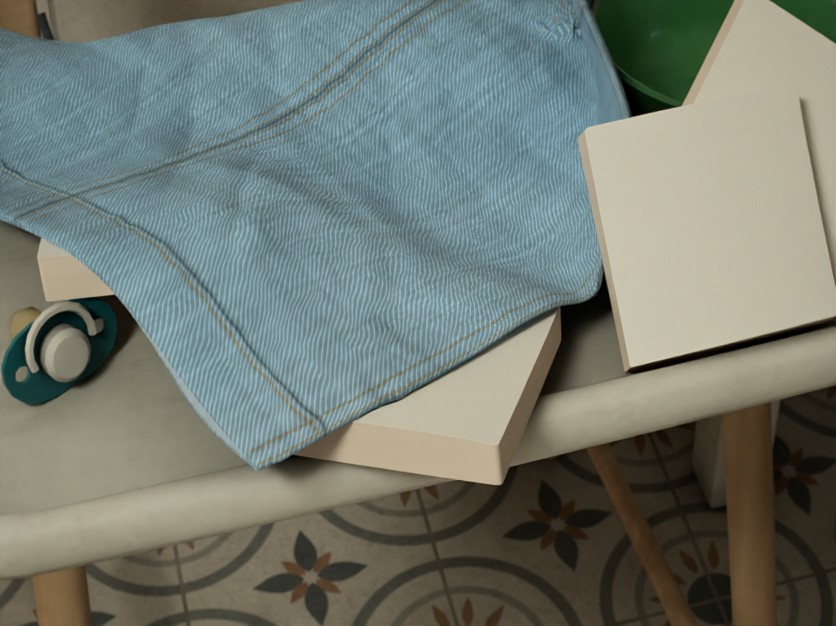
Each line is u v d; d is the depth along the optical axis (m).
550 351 0.561
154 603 1.461
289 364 0.535
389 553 1.496
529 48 0.685
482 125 0.661
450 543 1.502
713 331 0.563
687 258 0.563
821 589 1.454
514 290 0.567
